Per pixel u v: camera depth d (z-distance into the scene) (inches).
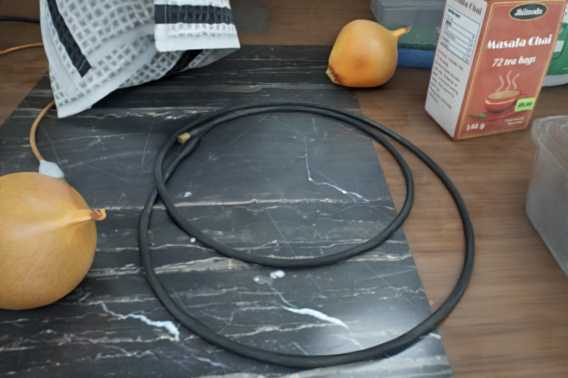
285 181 14.53
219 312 10.55
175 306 10.36
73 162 14.80
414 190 14.56
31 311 10.27
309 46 23.75
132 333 9.99
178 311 10.26
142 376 9.22
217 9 15.86
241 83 19.93
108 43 15.95
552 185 15.17
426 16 26.35
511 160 16.23
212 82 19.86
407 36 22.28
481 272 11.97
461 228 13.27
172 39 14.41
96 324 10.11
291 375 9.42
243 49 22.97
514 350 10.16
